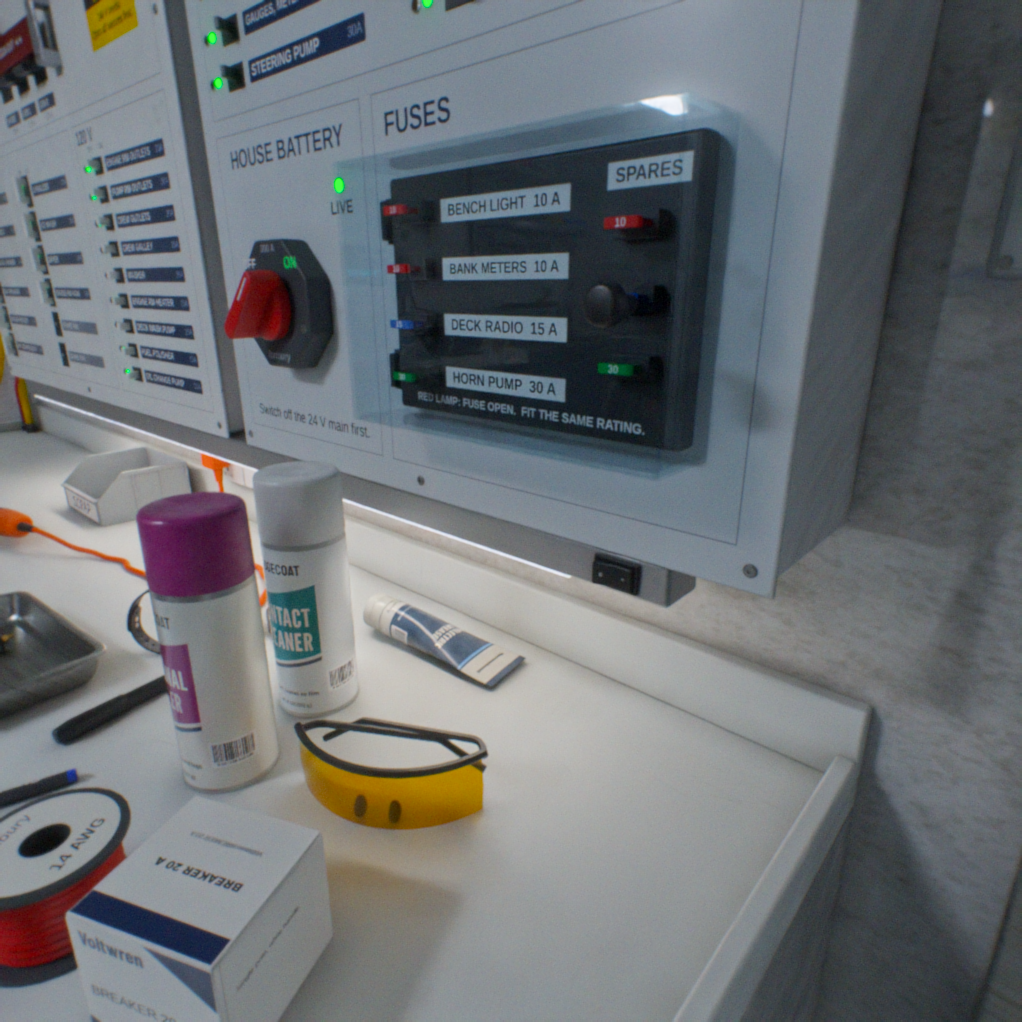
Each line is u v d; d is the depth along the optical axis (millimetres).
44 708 554
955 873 449
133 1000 298
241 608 434
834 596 457
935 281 377
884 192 344
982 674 409
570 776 474
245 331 537
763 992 371
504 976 338
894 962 493
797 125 280
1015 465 373
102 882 310
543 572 636
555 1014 321
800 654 483
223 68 520
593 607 593
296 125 500
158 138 643
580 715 541
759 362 314
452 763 418
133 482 985
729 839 421
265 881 309
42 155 848
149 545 405
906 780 455
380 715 542
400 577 769
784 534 342
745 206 301
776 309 303
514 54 362
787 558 355
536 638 641
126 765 488
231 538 418
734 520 341
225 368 690
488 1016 320
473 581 683
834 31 265
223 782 457
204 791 458
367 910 374
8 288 1086
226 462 939
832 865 463
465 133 397
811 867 406
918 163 370
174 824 342
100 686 584
